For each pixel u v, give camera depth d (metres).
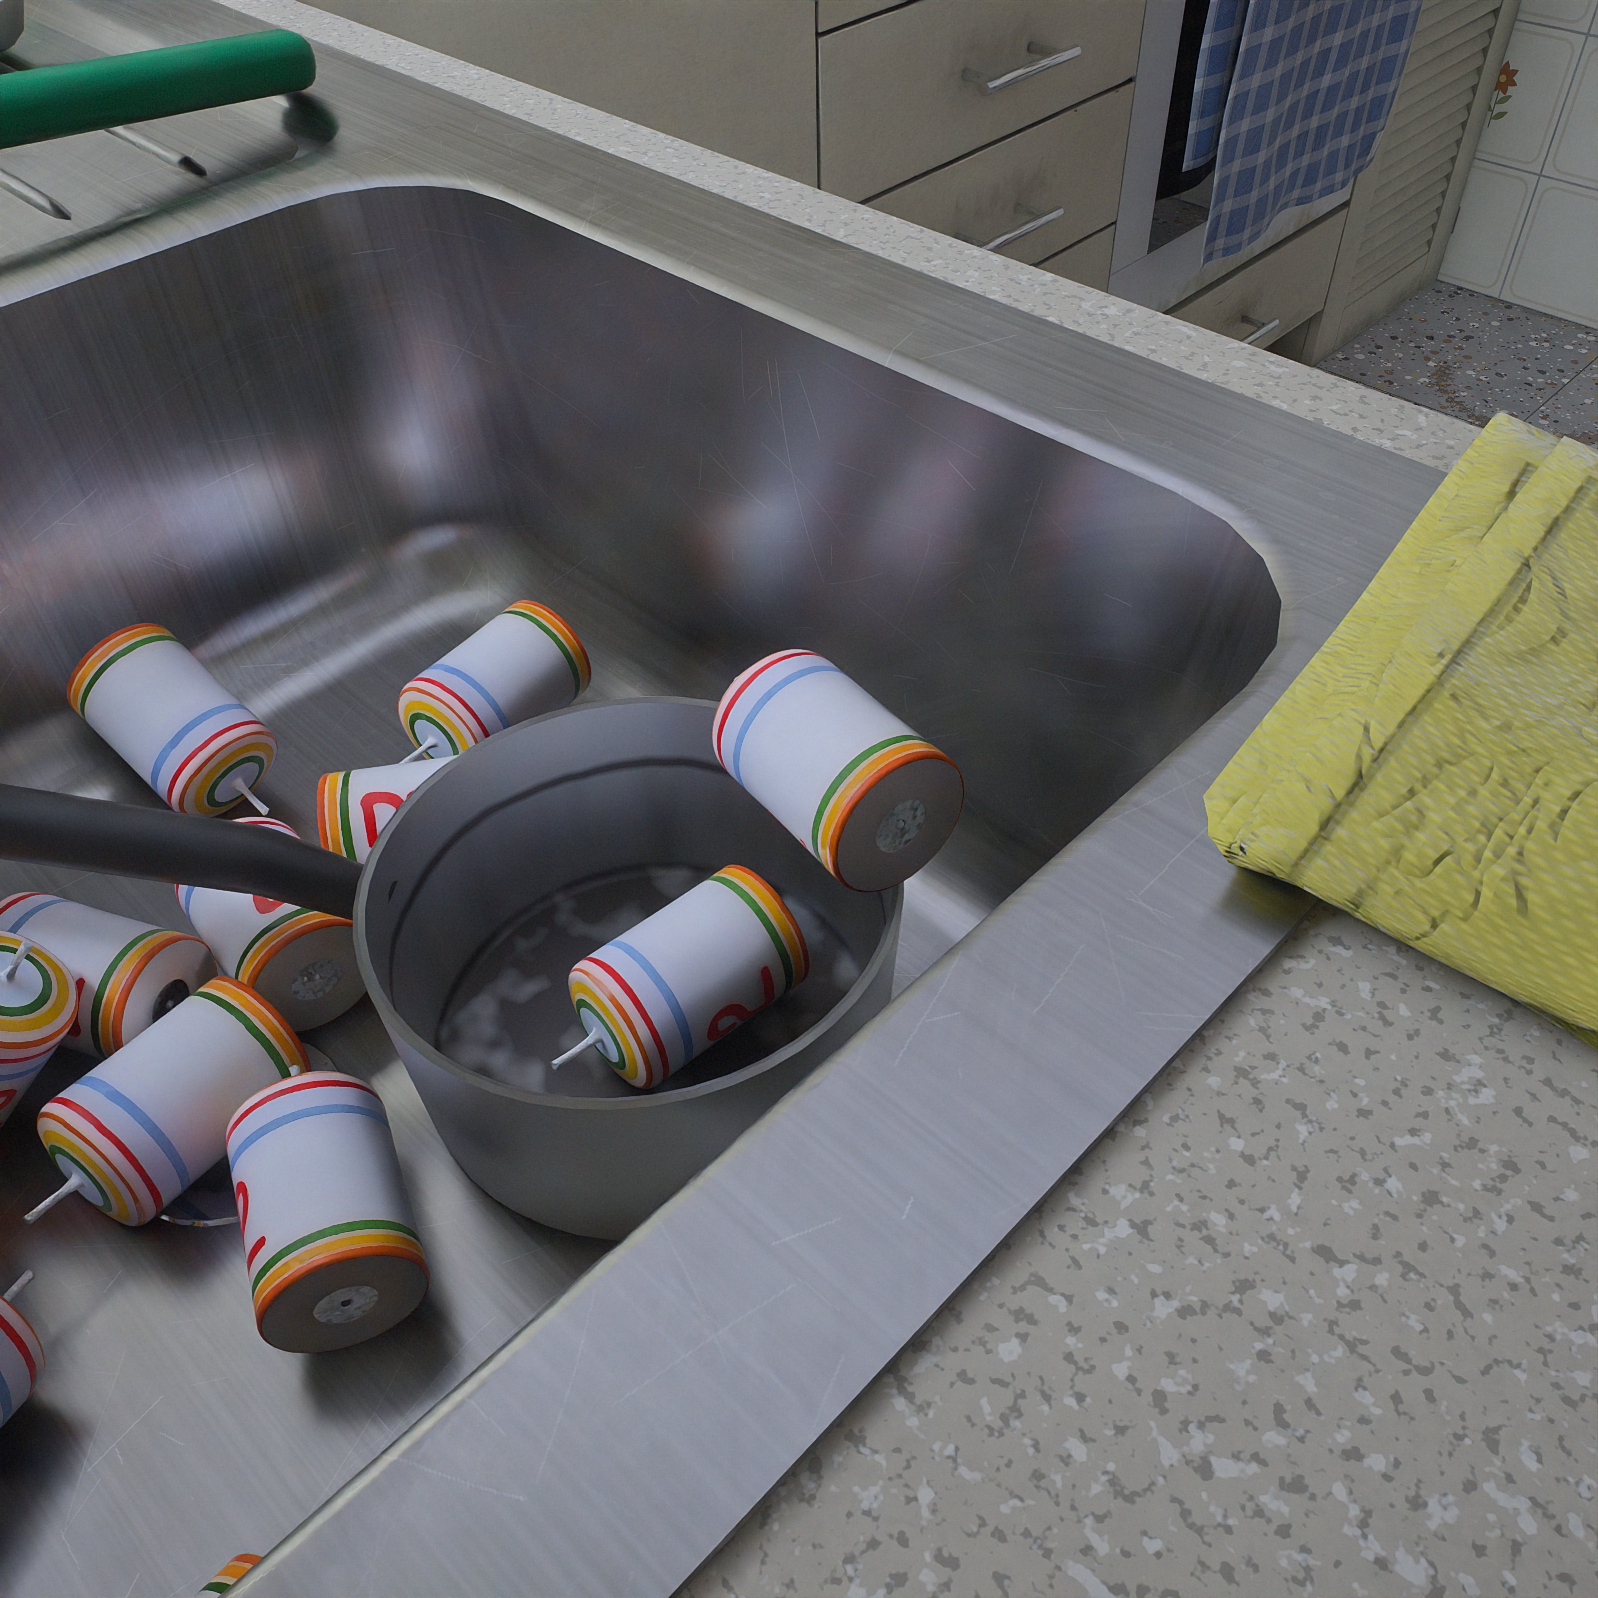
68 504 0.458
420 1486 0.175
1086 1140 0.208
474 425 0.532
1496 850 0.235
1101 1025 0.222
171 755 0.453
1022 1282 0.196
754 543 0.460
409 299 0.501
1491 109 2.194
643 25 1.011
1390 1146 0.209
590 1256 0.366
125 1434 0.337
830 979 0.422
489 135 0.499
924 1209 0.201
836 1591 0.169
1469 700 0.262
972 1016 0.224
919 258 0.427
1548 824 0.238
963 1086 0.215
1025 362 0.374
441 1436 0.180
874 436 0.396
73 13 0.622
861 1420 0.183
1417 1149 0.209
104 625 0.485
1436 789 0.245
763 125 1.139
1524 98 2.154
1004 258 0.426
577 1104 0.313
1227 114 1.510
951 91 1.281
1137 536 0.348
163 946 0.394
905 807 0.341
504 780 0.409
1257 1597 0.167
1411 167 2.115
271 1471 0.330
